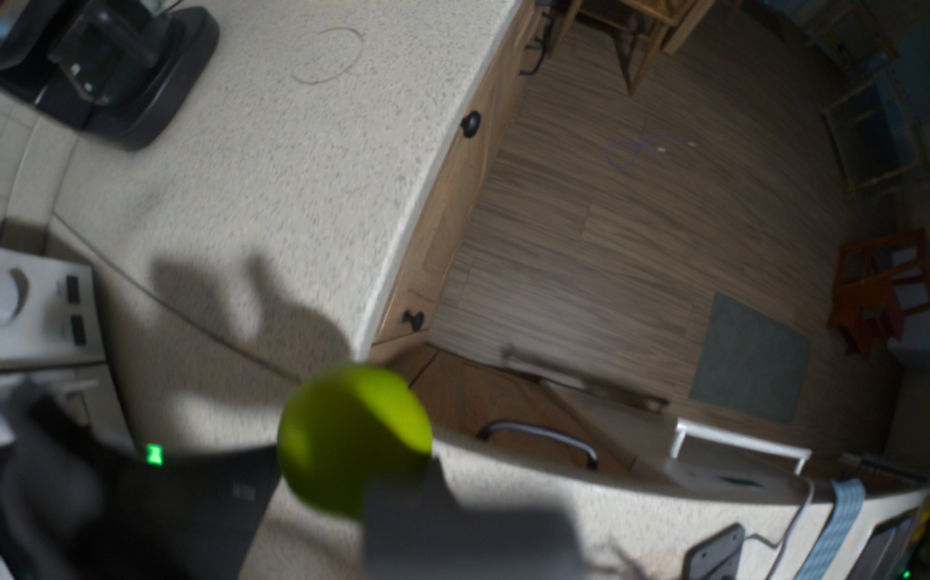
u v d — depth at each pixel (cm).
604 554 22.5
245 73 24.2
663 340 116.3
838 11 91.6
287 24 24.8
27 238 17.7
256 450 10.7
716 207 121.0
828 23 108.9
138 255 22.7
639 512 22.8
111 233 22.7
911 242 109.2
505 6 25.5
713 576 21.3
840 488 24.5
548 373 114.2
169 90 20.6
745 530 21.8
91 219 22.6
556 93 121.5
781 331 117.9
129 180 23.1
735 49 129.9
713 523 22.8
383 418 11.5
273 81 24.2
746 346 116.7
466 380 72.5
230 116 23.9
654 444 50.0
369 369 13.2
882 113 142.8
